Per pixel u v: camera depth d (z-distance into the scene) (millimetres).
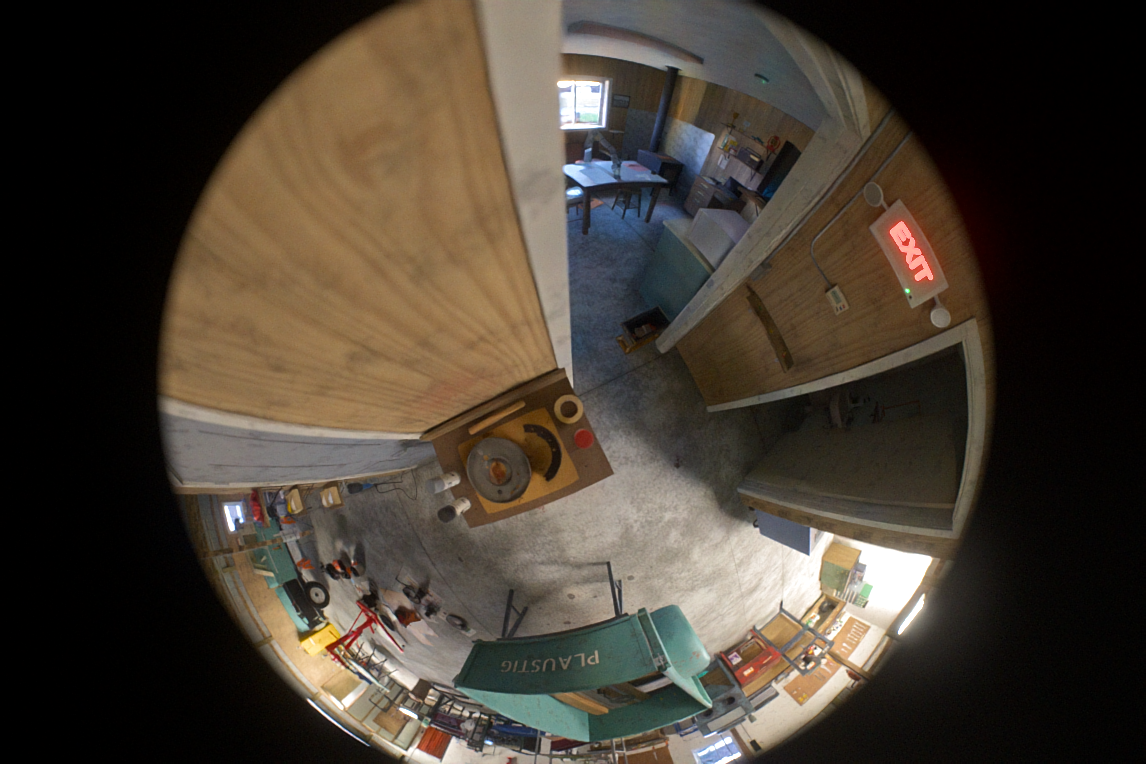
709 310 1077
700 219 892
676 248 1219
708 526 1486
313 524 1091
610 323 1931
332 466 491
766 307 798
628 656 389
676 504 1558
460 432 865
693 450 1671
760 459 1626
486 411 848
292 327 89
